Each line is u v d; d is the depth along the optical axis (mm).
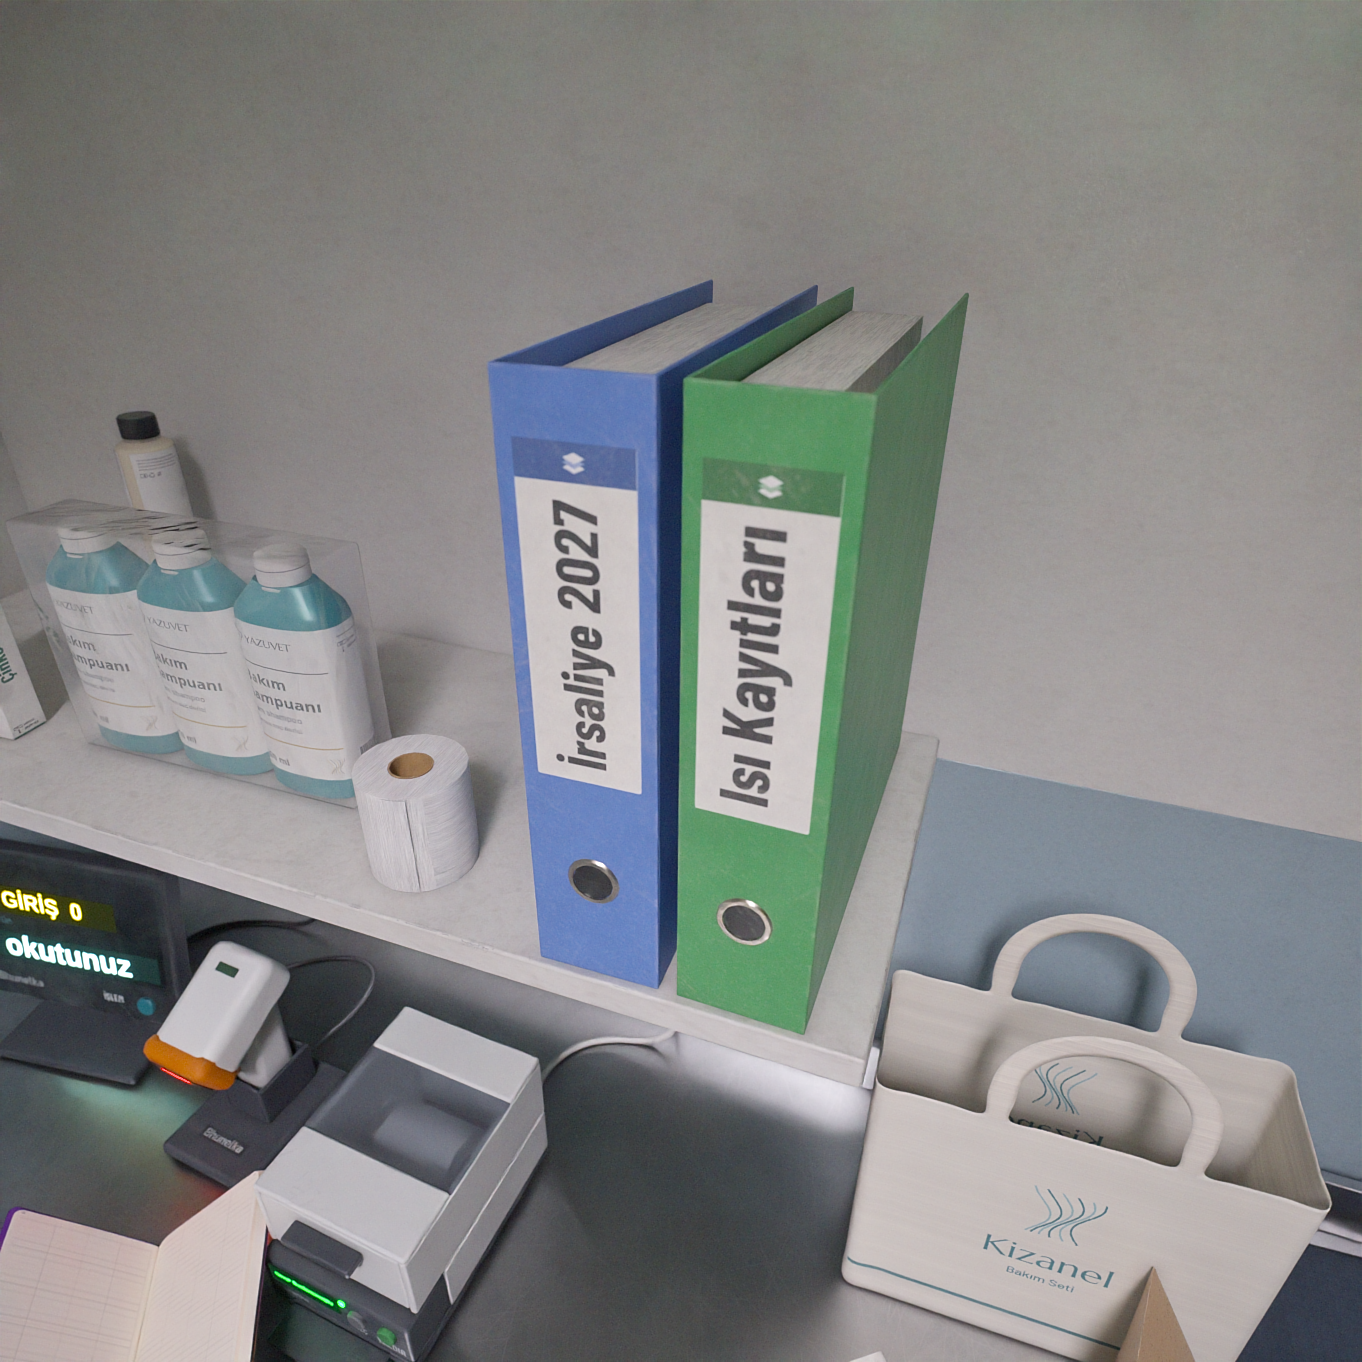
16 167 766
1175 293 527
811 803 400
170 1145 817
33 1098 873
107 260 778
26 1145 832
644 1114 863
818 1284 735
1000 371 578
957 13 503
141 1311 707
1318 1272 736
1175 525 584
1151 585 606
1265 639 597
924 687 698
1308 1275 734
